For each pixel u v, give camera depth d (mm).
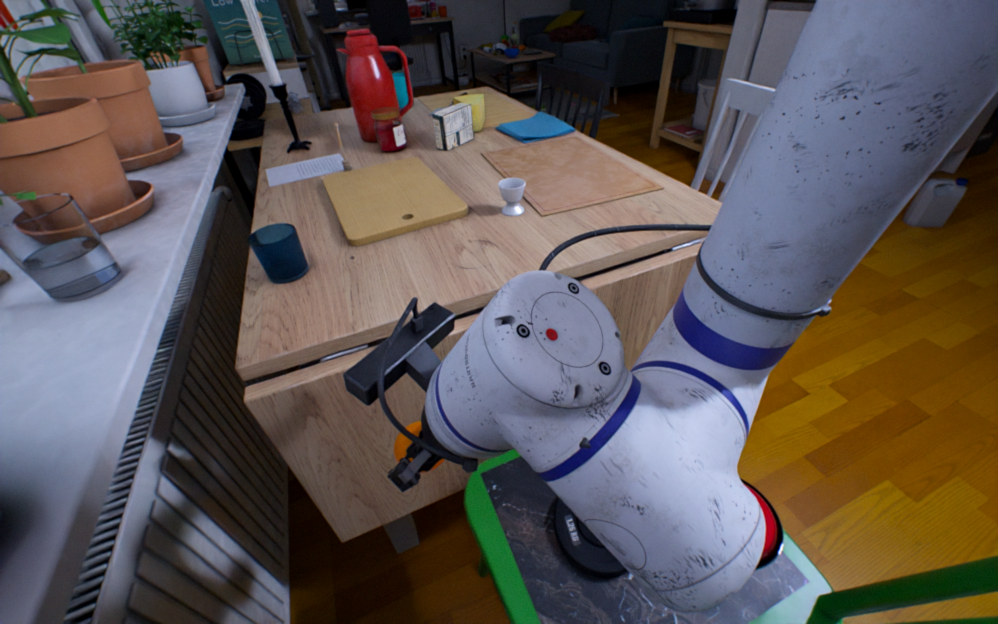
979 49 165
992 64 169
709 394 301
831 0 191
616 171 879
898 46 174
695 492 255
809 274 245
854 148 199
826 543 966
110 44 1141
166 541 514
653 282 673
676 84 4185
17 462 280
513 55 3865
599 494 258
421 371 394
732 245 266
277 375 1181
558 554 576
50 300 428
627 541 260
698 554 248
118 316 401
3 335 388
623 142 3159
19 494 262
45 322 400
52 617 220
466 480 780
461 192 847
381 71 1043
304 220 786
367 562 987
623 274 645
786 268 247
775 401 1277
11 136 451
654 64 3886
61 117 475
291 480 1160
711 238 288
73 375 342
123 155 721
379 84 1046
